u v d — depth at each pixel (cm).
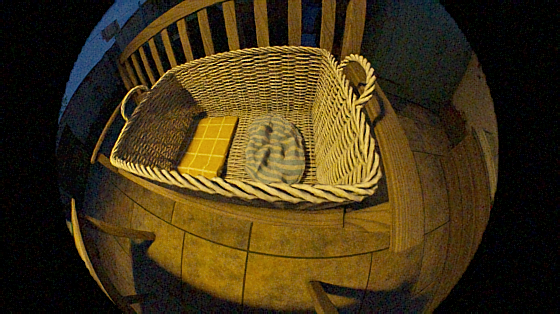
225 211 32.4
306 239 63.7
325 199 11.4
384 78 104.1
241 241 64.5
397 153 15.5
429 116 105.8
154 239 59.7
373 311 28.0
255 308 42.2
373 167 11.8
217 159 37.5
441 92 74.8
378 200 69.4
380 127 18.3
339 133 22.3
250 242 64.2
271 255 60.7
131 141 21.6
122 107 17.6
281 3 76.3
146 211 70.5
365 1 14.8
